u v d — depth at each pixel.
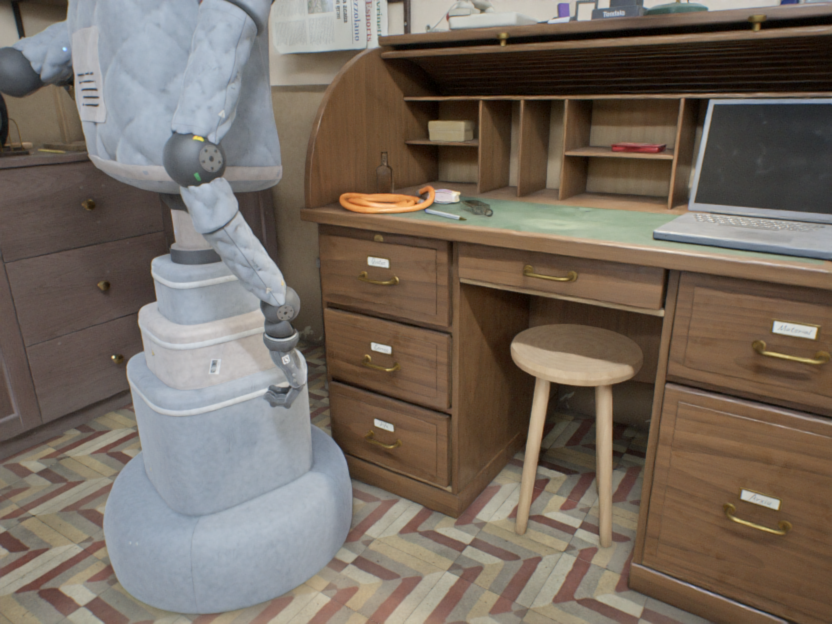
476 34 1.480
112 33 0.988
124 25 0.977
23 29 2.029
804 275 0.948
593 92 1.621
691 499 1.184
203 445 1.256
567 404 2.095
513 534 1.509
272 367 1.351
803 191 1.169
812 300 0.980
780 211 1.192
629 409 1.977
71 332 1.935
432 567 1.407
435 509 1.589
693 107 1.424
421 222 1.310
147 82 1.002
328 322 1.591
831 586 1.088
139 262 2.078
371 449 1.636
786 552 1.114
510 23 1.472
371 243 1.435
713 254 1.022
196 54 0.936
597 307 1.620
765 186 1.205
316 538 1.367
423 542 1.485
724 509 1.151
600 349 1.414
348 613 1.285
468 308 1.415
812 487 1.058
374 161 1.651
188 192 0.960
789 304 0.997
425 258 1.363
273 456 1.364
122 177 1.147
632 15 1.365
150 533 1.274
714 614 1.243
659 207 1.441
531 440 1.437
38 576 1.397
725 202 1.247
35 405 1.873
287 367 1.171
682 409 1.143
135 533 1.286
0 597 1.341
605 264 1.147
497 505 1.615
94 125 1.144
